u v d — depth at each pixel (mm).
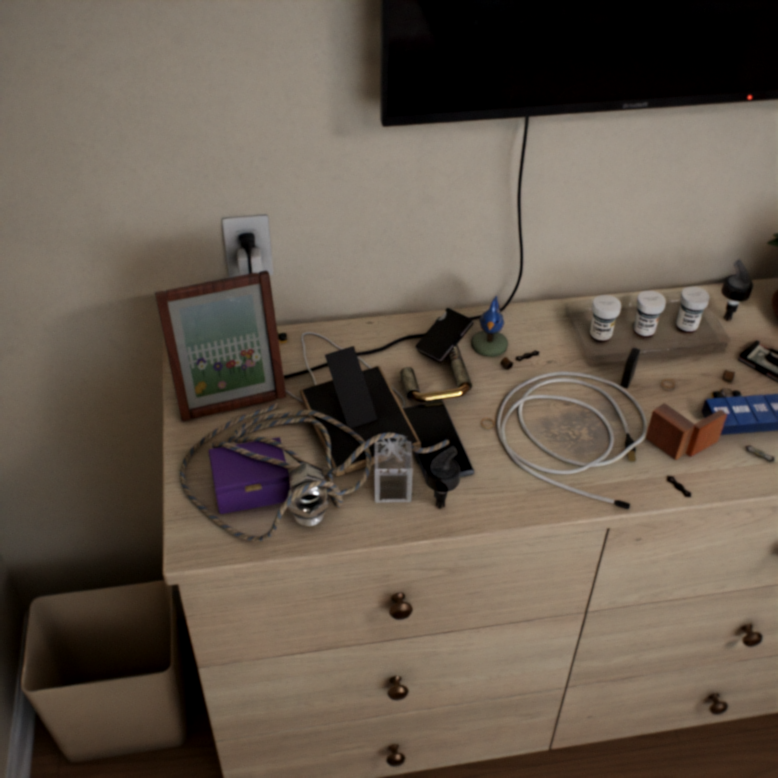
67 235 1460
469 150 1480
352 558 1307
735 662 1741
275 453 1346
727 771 1937
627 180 1569
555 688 1690
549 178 1540
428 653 1537
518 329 1630
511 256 1634
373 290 1633
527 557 1403
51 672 1899
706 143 1546
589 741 1860
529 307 1672
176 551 1290
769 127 1546
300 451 1423
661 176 1575
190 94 1342
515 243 1617
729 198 1630
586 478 1397
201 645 1413
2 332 1561
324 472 1336
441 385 1529
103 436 1755
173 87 1331
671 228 1653
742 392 1532
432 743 1752
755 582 1562
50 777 1899
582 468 1400
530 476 1398
